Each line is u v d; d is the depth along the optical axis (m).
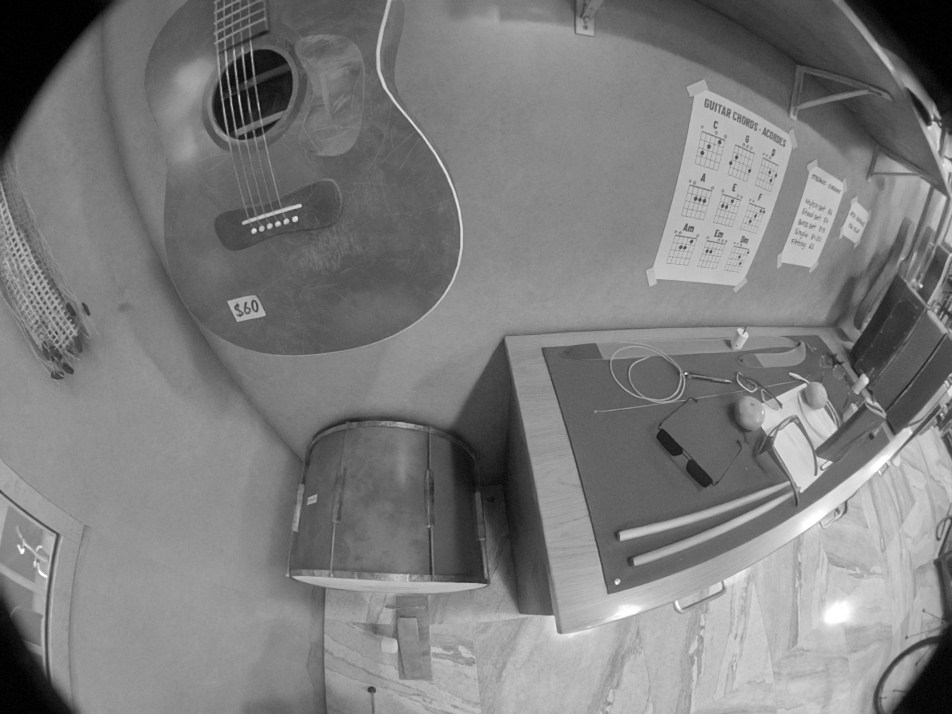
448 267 0.323
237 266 0.279
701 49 0.229
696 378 0.565
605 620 0.306
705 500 0.396
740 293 0.616
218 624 0.402
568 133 0.373
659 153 0.387
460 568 0.656
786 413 0.488
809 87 0.198
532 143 0.385
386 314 0.355
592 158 0.403
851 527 0.821
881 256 0.460
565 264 0.552
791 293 0.614
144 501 0.328
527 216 0.478
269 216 0.245
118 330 0.305
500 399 0.835
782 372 0.569
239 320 0.327
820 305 0.649
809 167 0.337
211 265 0.270
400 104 0.224
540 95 0.328
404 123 0.215
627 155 0.395
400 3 0.155
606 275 0.574
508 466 0.974
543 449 0.482
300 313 0.337
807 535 0.895
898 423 0.368
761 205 0.434
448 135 0.368
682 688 0.621
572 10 0.219
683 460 0.447
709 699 0.552
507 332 0.665
